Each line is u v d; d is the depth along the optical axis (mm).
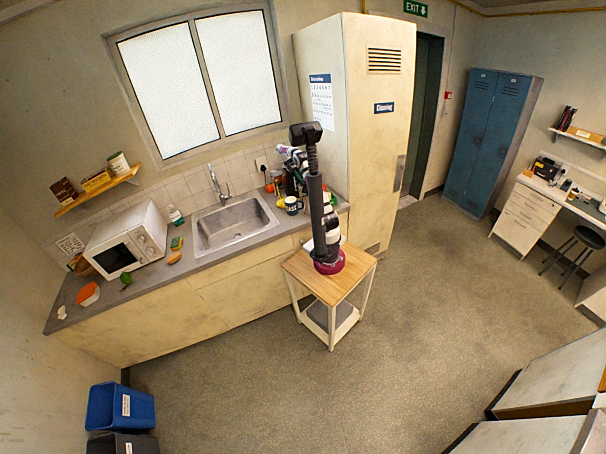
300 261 1151
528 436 438
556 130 1102
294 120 1386
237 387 1343
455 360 1215
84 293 935
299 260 1157
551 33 845
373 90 894
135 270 1112
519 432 494
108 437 765
